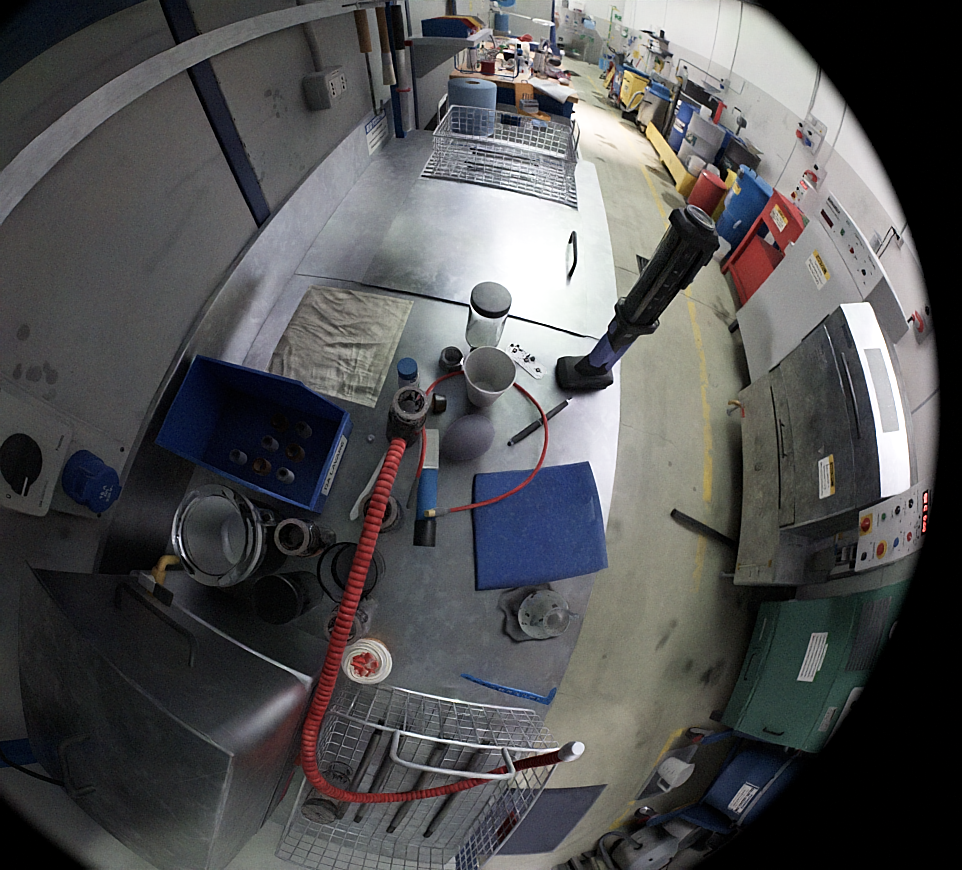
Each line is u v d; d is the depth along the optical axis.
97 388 0.329
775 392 0.879
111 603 0.221
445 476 0.485
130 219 0.298
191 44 0.187
